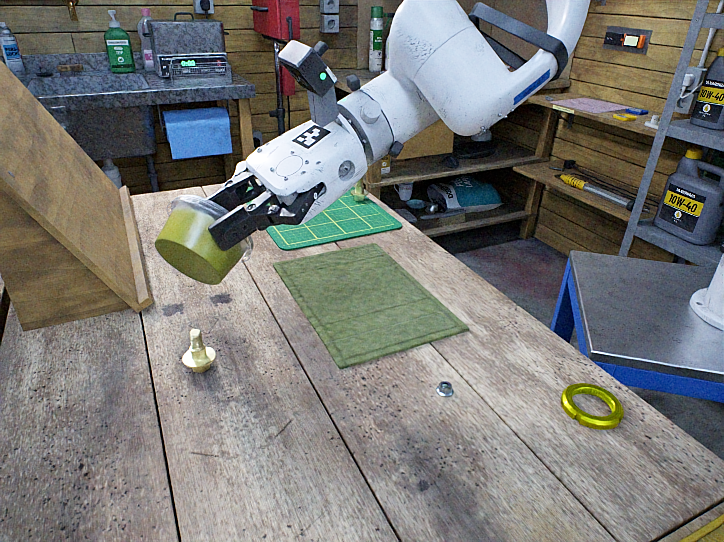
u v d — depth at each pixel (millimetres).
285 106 2529
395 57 497
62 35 2011
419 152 2246
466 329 605
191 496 407
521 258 2637
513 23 448
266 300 659
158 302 649
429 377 535
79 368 538
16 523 385
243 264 740
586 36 2300
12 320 610
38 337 582
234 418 480
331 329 599
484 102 454
